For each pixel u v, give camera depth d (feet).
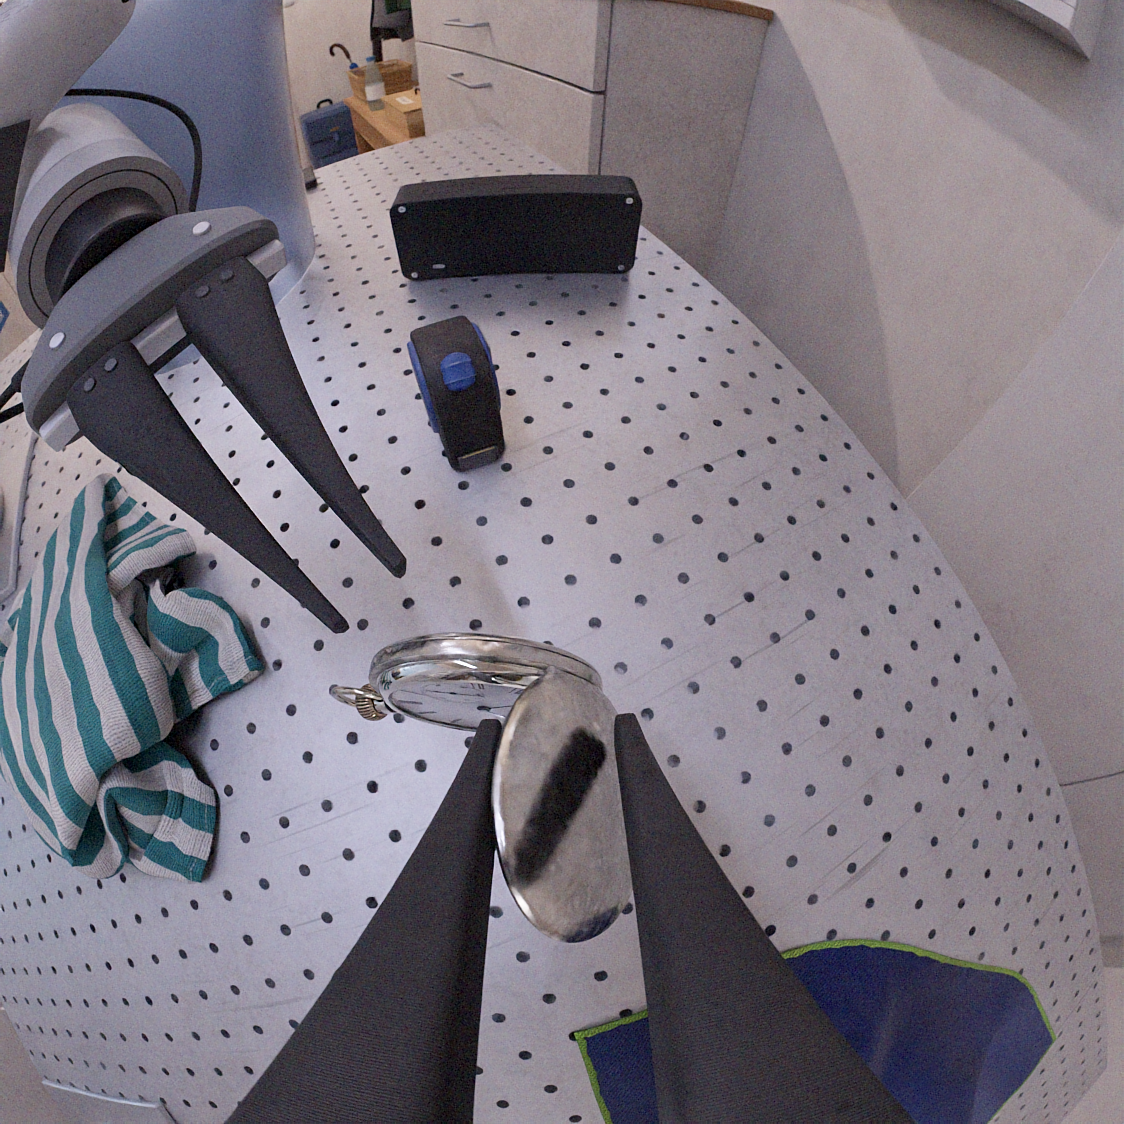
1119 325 0.786
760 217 2.130
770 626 0.831
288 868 0.643
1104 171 0.539
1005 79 0.633
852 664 0.803
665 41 1.294
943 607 0.850
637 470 0.950
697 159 1.936
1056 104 0.530
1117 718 1.170
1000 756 0.720
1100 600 1.210
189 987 0.515
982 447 1.584
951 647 0.815
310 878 0.640
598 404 1.014
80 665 0.557
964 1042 0.446
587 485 0.933
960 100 0.859
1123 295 0.717
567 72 1.486
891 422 2.069
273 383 0.355
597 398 1.020
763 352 1.105
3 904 0.465
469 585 0.849
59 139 0.243
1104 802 1.228
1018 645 1.693
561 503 0.916
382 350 1.075
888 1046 0.480
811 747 0.746
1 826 0.555
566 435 0.979
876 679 0.792
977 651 0.811
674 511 0.916
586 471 0.946
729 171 2.061
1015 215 0.985
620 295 1.169
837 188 1.631
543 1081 0.510
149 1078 0.378
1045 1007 0.438
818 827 0.690
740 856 0.676
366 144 5.424
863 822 0.689
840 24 0.998
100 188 0.288
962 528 1.840
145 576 0.753
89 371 0.299
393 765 0.725
